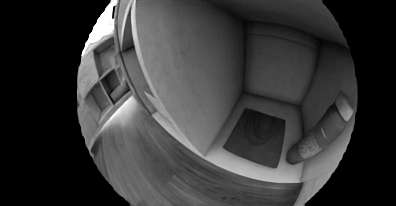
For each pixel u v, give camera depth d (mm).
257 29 254
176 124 108
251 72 387
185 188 223
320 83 157
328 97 105
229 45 194
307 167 85
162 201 112
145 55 54
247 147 222
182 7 61
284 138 224
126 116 622
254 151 207
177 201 144
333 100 78
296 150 132
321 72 147
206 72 143
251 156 194
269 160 171
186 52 95
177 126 111
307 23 69
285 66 282
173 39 74
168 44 71
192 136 147
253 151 207
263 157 185
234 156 216
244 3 90
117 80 661
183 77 103
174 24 66
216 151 236
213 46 140
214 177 283
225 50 182
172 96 94
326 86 119
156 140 447
